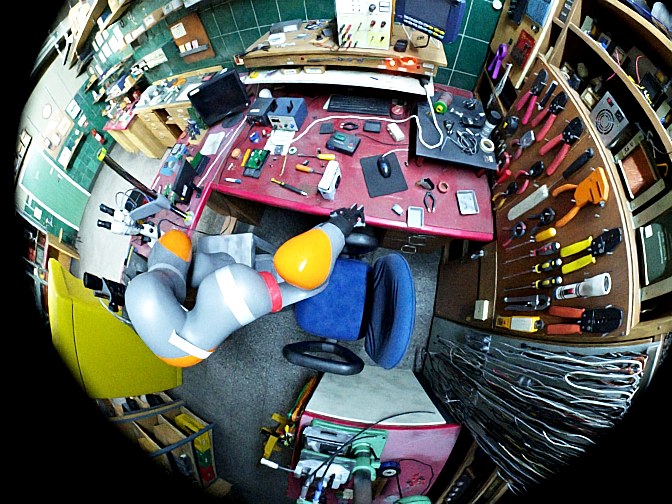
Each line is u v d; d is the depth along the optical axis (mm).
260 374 1027
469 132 896
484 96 1246
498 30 799
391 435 388
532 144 595
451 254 1454
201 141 1093
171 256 434
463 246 1147
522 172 633
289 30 983
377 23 705
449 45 1055
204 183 937
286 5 961
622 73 168
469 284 900
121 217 532
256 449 555
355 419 459
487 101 1219
